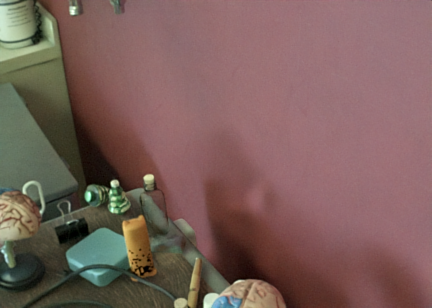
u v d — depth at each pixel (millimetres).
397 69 657
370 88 702
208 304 747
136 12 1208
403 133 680
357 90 722
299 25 775
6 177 1290
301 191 894
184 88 1121
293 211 931
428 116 641
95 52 1517
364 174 760
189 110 1132
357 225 806
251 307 665
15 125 1484
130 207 1052
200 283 900
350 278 859
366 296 840
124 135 1512
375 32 667
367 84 704
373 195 758
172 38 1100
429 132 647
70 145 1957
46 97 1842
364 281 833
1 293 860
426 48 613
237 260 1165
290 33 796
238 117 982
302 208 907
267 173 961
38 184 1190
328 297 926
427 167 665
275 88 866
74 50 1682
